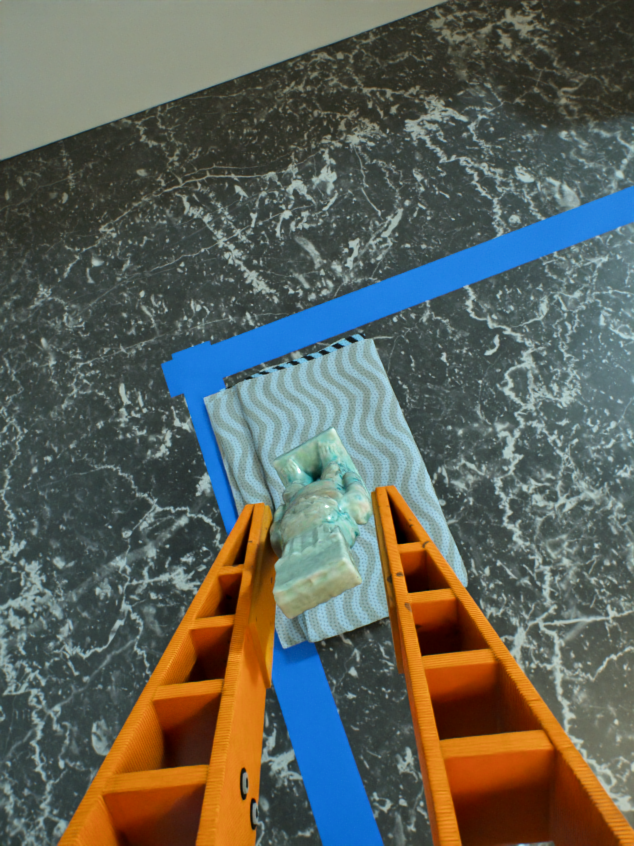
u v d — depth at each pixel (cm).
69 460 47.8
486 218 53.2
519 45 61.4
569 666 38.5
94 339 52.2
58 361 51.7
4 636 42.8
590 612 39.6
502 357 47.6
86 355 51.6
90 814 7.0
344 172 57.0
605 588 40.1
